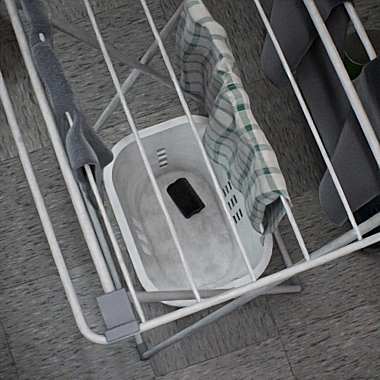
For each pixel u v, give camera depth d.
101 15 2.212
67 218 2.074
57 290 2.029
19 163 2.106
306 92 1.622
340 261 2.061
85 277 2.038
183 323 2.016
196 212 2.054
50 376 1.976
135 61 1.618
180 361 1.993
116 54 1.545
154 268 1.968
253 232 1.914
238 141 1.213
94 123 2.136
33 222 2.069
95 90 2.159
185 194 2.035
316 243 2.071
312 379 1.987
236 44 2.199
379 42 1.879
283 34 1.460
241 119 1.171
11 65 2.172
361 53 1.941
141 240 1.951
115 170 1.909
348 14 1.258
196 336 2.008
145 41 2.196
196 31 1.233
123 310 1.103
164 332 2.009
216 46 1.192
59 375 1.977
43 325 2.006
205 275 2.042
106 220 1.128
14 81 2.161
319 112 1.588
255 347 2.004
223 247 2.060
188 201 2.031
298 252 2.064
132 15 2.214
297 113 2.154
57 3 2.219
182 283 2.036
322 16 1.281
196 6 1.210
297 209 2.091
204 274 2.042
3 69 2.169
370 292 2.043
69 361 1.986
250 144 1.182
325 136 1.603
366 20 2.226
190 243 2.061
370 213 2.075
